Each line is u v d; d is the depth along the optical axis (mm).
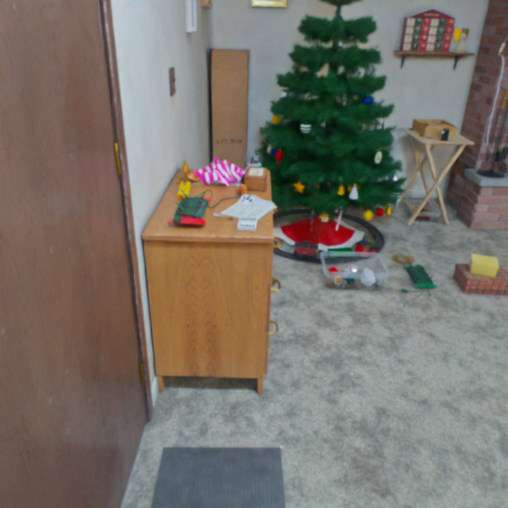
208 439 1618
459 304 2458
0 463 698
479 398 1829
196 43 2736
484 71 3385
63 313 915
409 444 1617
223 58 3267
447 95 3645
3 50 677
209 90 3524
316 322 2278
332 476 1495
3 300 694
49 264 847
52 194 852
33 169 777
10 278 713
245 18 3421
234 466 1517
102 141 1120
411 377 1931
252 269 1565
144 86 1518
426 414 1745
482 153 3427
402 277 2714
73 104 939
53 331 871
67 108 910
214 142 3535
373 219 3544
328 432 1658
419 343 2143
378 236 3241
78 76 961
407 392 1850
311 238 3108
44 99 811
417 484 1474
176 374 1779
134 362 1479
